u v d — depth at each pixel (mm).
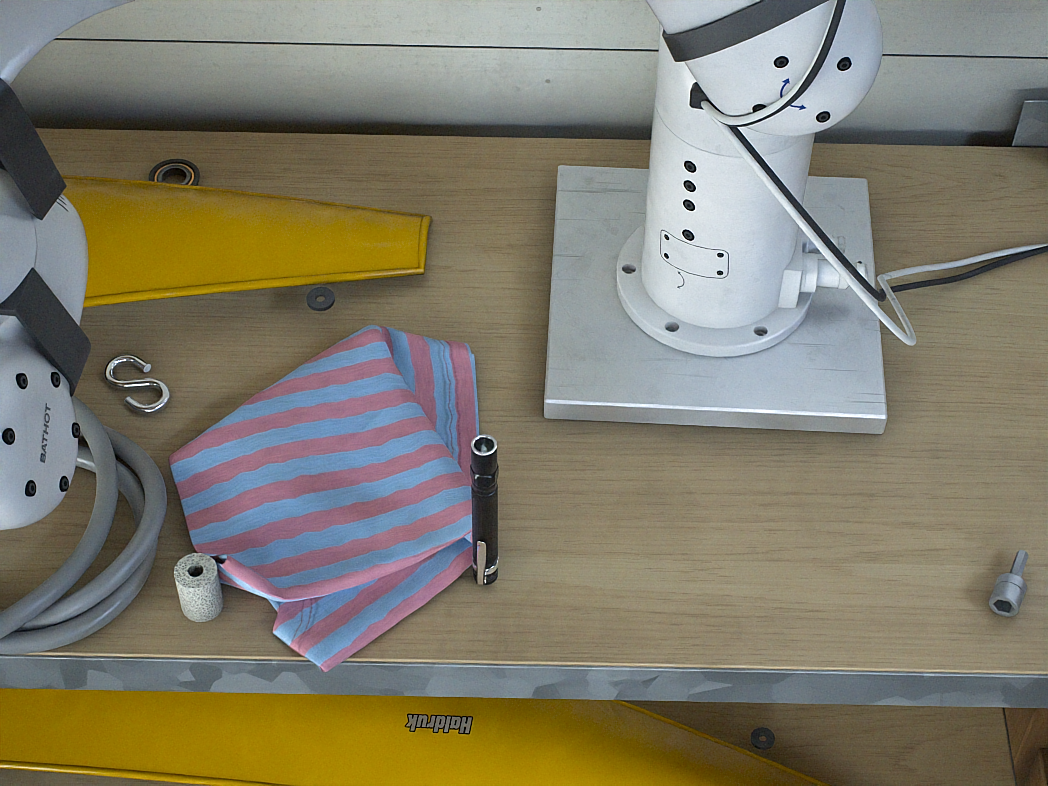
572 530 1149
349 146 1357
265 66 1348
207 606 1095
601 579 1127
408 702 1416
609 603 1117
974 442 1195
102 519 1121
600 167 1320
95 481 1168
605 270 1259
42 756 1423
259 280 1239
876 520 1157
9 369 765
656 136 1140
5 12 716
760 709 1487
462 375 1216
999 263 1286
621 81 1354
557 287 1249
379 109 1377
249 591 1102
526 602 1117
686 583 1126
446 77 1354
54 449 785
